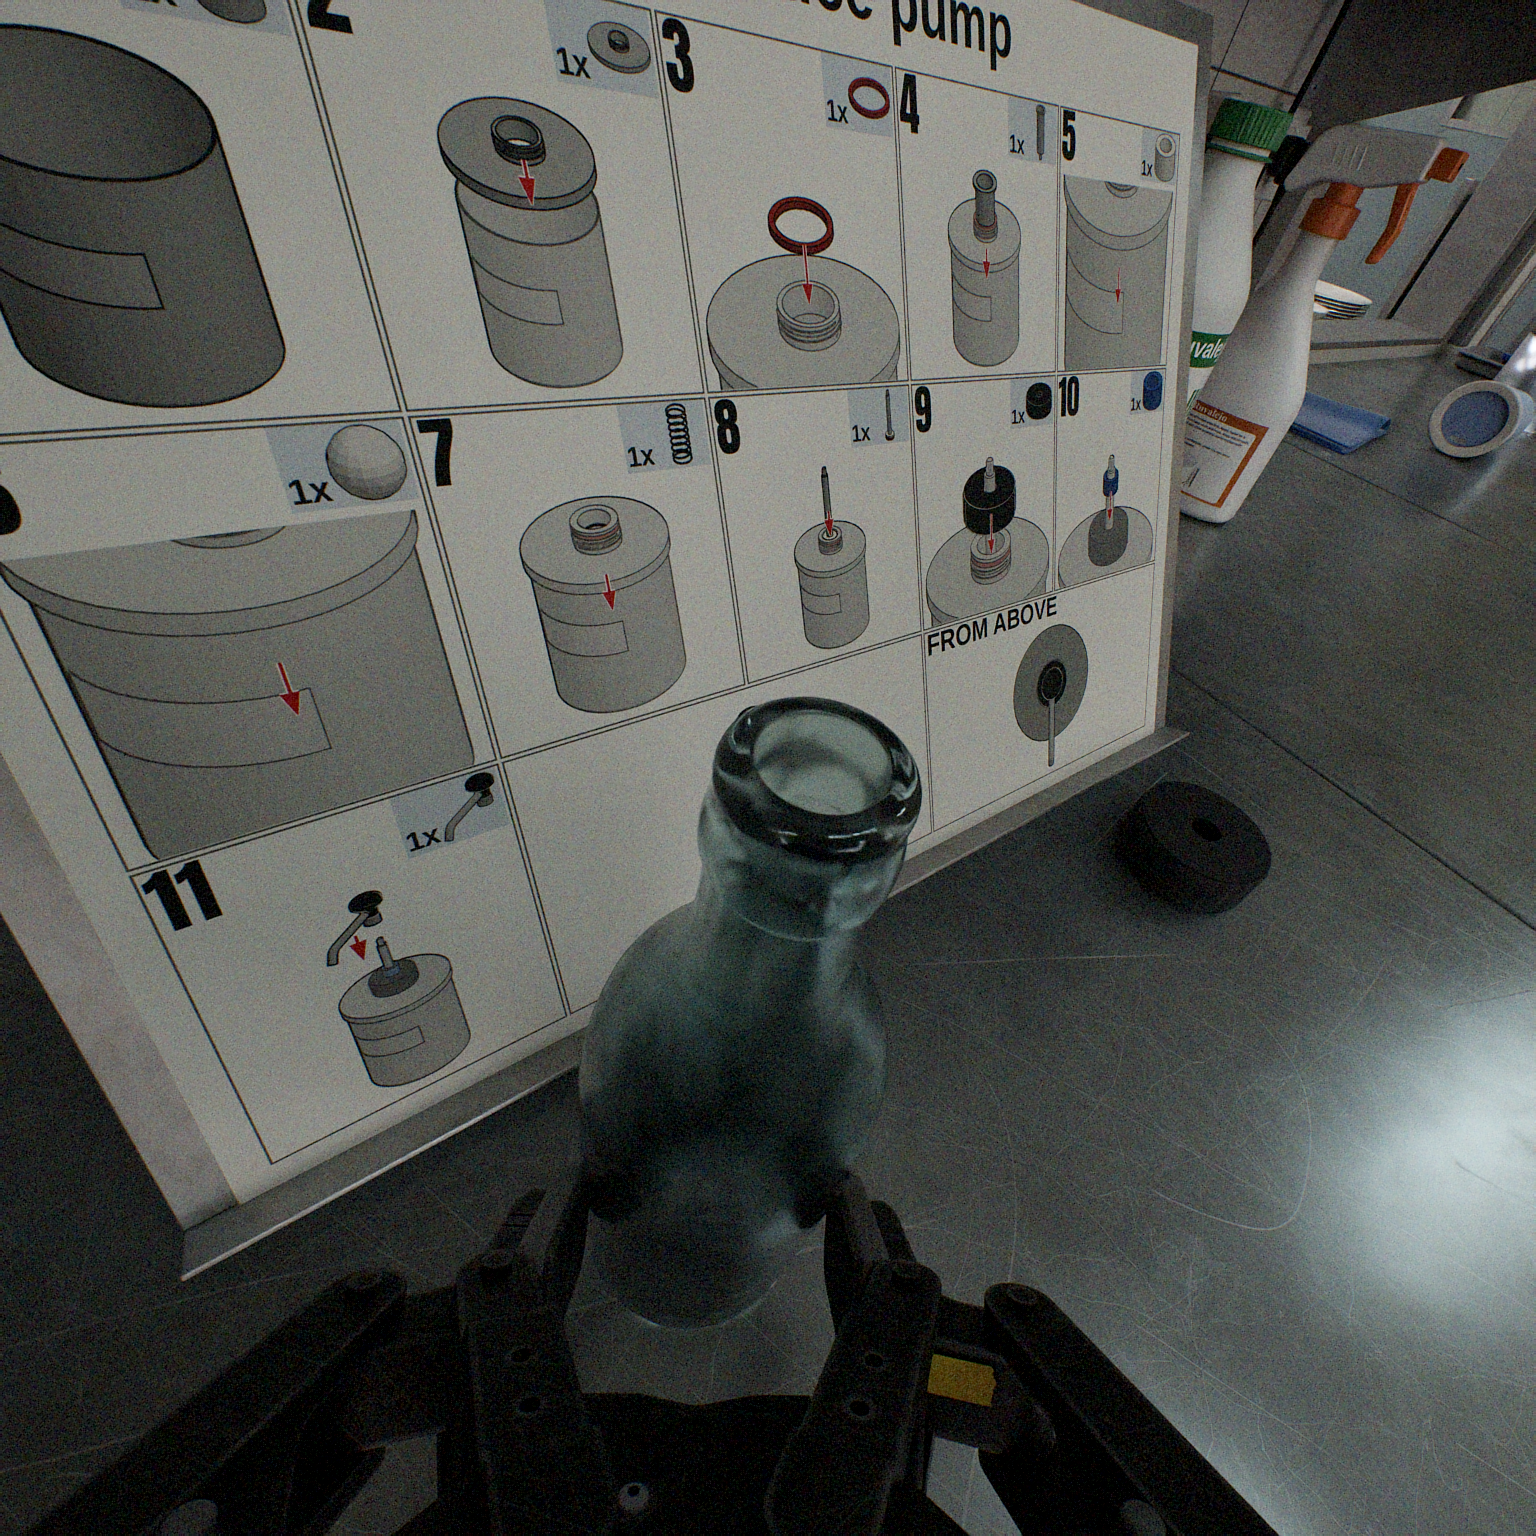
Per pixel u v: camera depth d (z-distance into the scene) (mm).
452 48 163
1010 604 315
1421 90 762
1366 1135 269
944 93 239
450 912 206
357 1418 109
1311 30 765
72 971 162
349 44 153
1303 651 521
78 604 149
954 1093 253
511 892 215
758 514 234
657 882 244
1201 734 428
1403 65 768
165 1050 175
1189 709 444
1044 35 257
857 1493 78
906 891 310
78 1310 177
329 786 182
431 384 175
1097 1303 216
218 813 170
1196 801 349
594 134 183
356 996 197
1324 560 645
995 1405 118
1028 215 271
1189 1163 250
